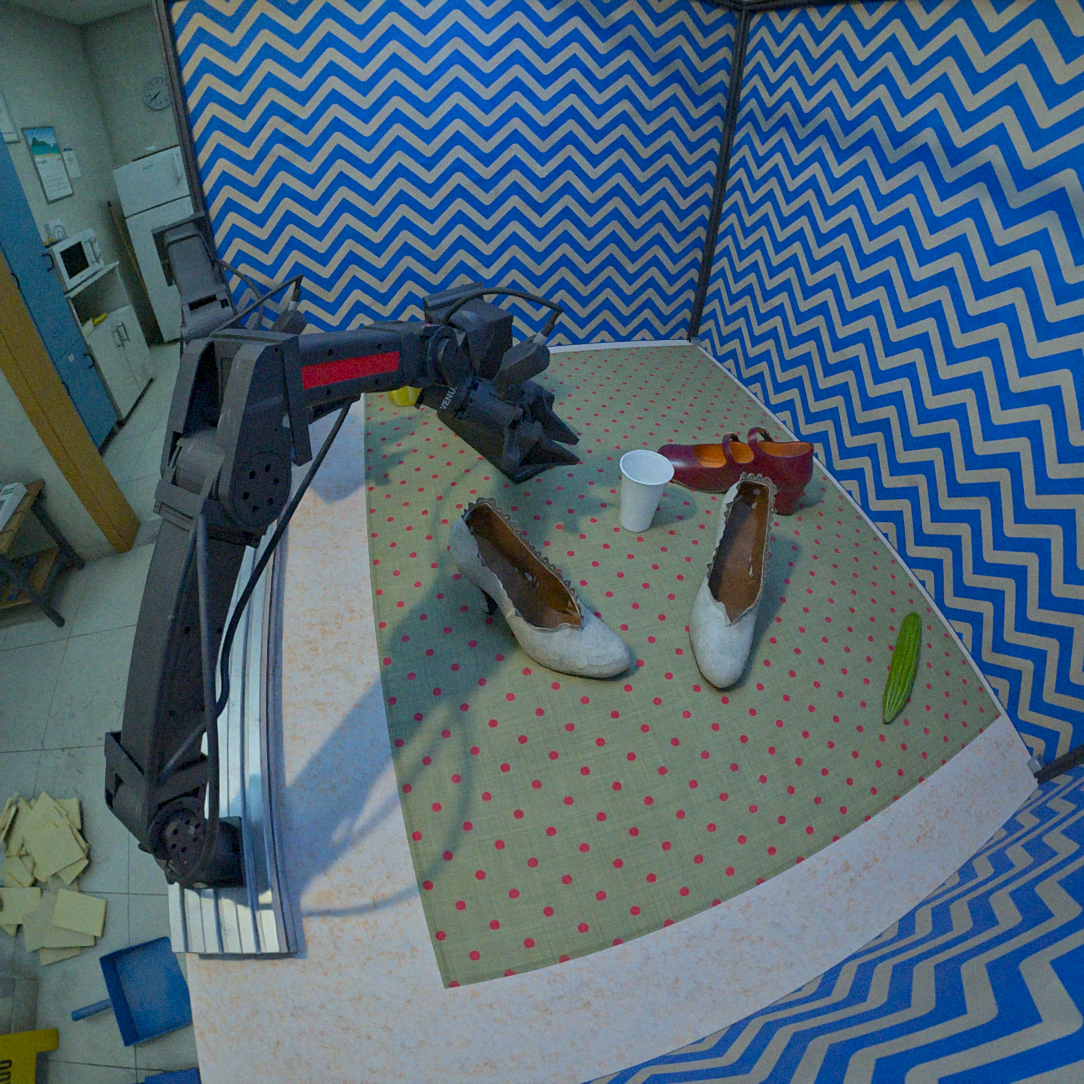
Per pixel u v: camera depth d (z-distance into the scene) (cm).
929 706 49.3
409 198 72.7
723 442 69.4
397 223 75.7
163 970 66.7
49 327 139.5
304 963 31.1
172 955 69.9
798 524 70.4
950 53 28.5
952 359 49.1
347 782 44.0
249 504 27.1
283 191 63.7
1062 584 38.4
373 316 88.3
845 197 56.1
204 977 27.9
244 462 25.7
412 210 74.6
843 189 55.7
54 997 53.1
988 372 44.0
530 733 48.7
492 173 73.2
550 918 36.2
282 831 39.6
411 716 49.3
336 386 33.7
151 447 198.9
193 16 35.0
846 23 38.2
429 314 48.7
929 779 43.0
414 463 76.5
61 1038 47.3
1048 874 20.2
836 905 35.1
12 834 72.9
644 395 92.6
